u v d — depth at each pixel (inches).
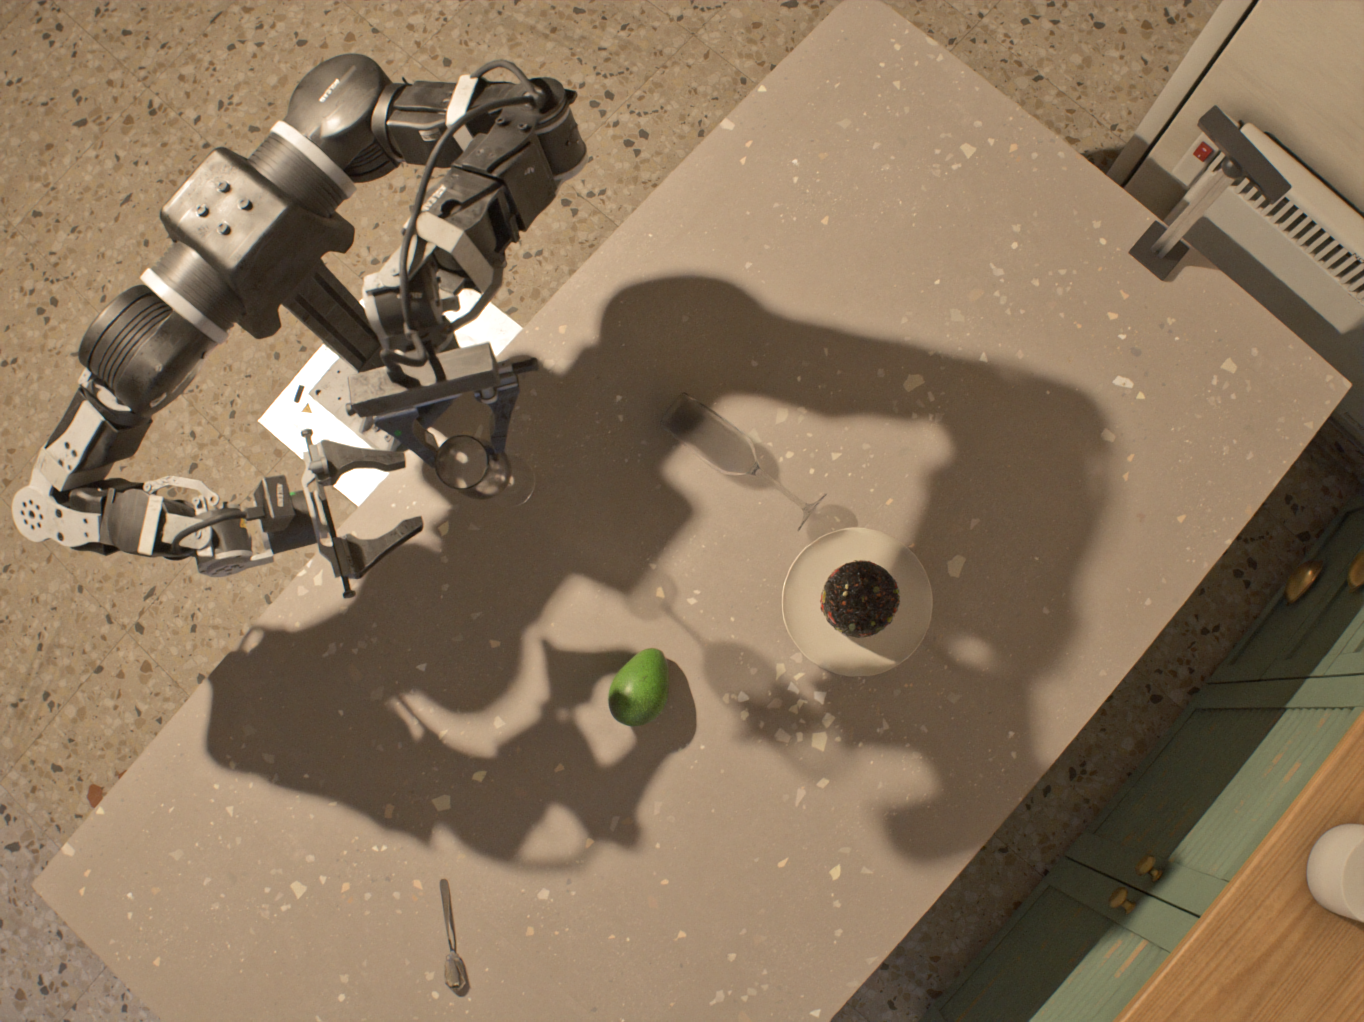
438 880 61.08
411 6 98.66
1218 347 64.84
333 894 60.96
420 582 63.13
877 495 63.74
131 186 96.60
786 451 64.05
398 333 42.43
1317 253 71.56
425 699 62.32
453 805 61.60
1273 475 63.89
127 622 91.71
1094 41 98.22
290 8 98.73
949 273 65.36
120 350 45.22
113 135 97.25
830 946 60.65
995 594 63.04
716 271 65.36
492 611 62.93
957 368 64.65
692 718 62.21
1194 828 68.74
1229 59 67.41
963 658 62.61
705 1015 60.18
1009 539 63.43
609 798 61.66
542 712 62.24
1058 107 97.37
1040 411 64.34
